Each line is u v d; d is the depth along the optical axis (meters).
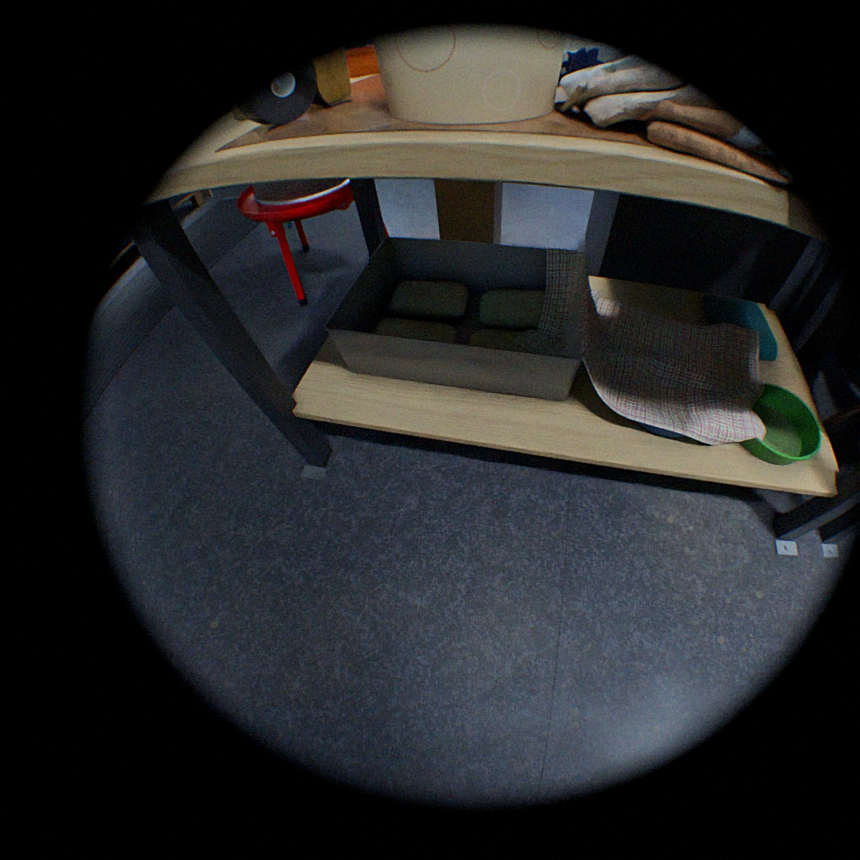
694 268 0.957
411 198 1.801
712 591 0.697
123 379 1.096
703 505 0.810
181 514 0.812
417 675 0.628
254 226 1.698
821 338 1.021
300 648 0.651
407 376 0.749
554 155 0.221
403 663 0.640
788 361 0.787
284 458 0.906
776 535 0.752
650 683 0.605
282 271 1.427
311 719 0.575
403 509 0.823
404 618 0.688
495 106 0.232
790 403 0.675
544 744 0.555
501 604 0.702
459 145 0.227
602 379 0.678
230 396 1.033
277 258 1.494
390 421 0.703
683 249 0.920
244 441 0.938
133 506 0.820
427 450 0.914
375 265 0.827
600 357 0.732
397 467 0.887
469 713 0.589
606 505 0.819
